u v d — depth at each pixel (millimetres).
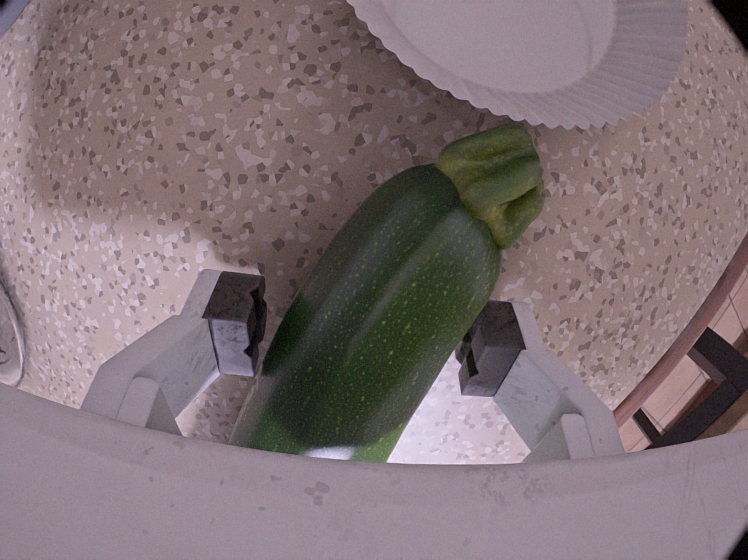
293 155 97
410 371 76
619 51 77
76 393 129
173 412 78
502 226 72
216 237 105
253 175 99
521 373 81
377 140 95
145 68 87
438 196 70
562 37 81
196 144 96
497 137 68
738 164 87
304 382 79
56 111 90
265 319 98
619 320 110
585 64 83
